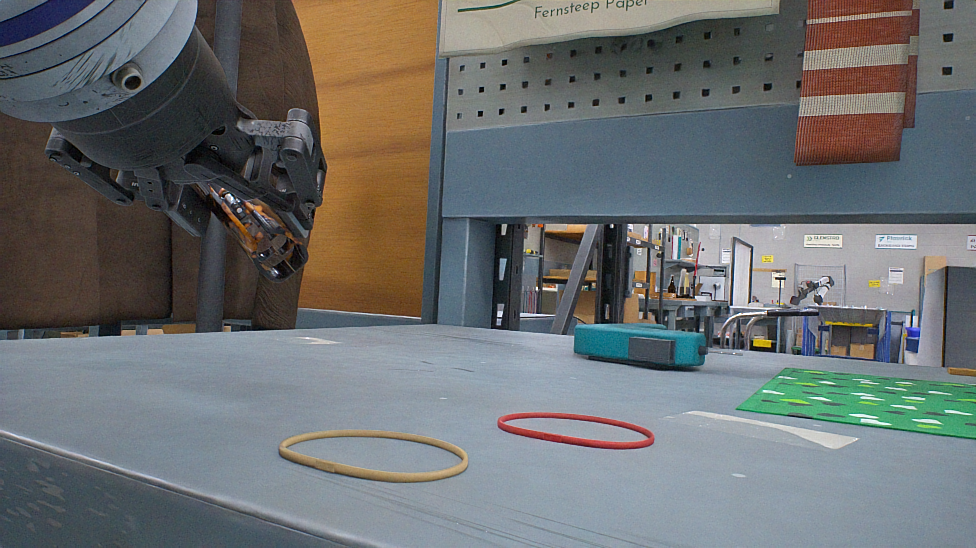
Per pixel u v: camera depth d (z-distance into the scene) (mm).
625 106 924
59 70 223
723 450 273
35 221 772
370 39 1285
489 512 183
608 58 939
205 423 272
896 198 760
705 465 246
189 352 511
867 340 8702
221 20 861
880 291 11554
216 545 182
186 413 289
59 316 788
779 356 768
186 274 1006
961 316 931
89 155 292
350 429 276
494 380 446
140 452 223
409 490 199
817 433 316
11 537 234
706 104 870
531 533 169
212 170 331
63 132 276
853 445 295
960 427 347
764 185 830
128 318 957
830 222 862
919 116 752
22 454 233
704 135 869
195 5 264
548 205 973
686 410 366
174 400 317
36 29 208
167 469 206
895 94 668
